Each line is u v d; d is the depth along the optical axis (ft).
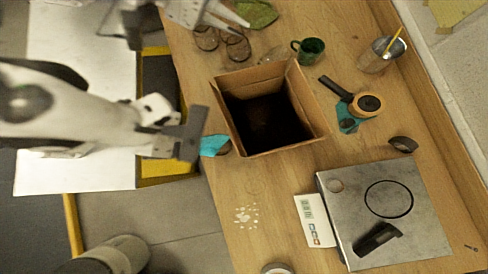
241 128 2.666
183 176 4.233
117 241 4.830
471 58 1.953
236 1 2.862
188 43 2.880
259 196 2.544
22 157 2.633
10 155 5.567
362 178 2.323
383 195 2.291
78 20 2.920
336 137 2.637
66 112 0.948
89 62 2.818
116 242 4.772
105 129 1.115
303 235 2.465
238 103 2.718
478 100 2.008
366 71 2.726
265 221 2.498
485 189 2.194
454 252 2.406
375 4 2.788
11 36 6.186
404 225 2.239
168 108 1.327
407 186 2.300
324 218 2.334
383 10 2.694
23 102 0.910
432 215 2.249
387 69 2.764
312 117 2.048
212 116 2.711
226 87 2.191
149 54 5.479
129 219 5.313
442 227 2.449
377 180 2.317
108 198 5.405
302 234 2.467
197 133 1.294
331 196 2.300
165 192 5.400
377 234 2.162
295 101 2.273
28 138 1.065
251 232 2.482
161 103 1.338
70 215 5.120
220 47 2.861
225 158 2.624
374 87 2.729
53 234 5.144
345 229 2.244
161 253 5.172
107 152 2.621
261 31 2.887
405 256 2.192
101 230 5.286
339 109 2.686
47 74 1.167
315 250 2.437
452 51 2.089
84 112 1.004
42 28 2.910
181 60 2.843
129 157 2.606
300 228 2.478
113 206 5.371
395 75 2.749
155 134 1.383
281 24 2.897
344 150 2.610
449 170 2.521
